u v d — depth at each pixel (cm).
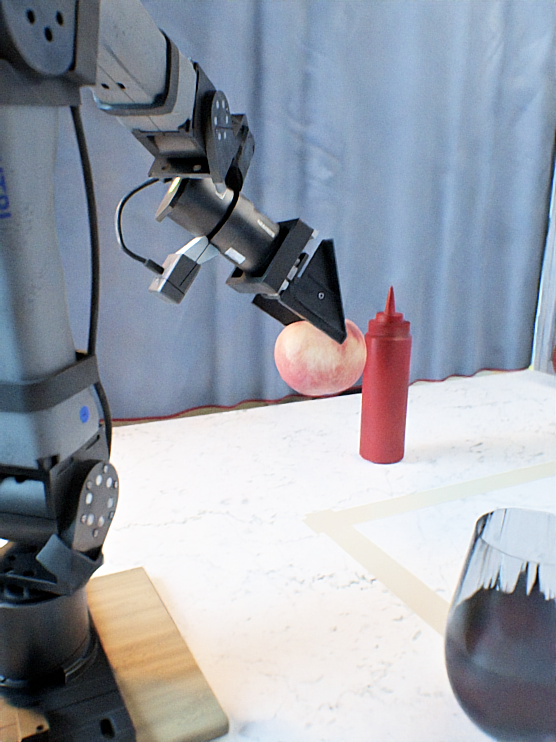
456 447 82.9
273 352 98.4
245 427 89.0
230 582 52.4
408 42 96.5
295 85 90.9
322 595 50.9
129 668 41.0
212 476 72.8
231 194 59.1
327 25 90.0
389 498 68.1
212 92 51.8
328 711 39.2
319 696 40.4
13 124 29.8
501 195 113.7
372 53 95.3
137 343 88.3
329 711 39.2
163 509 64.7
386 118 98.7
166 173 55.3
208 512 64.3
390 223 103.0
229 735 37.3
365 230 102.1
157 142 52.8
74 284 83.3
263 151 91.0
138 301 87.0
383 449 76.3
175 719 37.0
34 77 30.5
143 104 45.8
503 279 117.9
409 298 106.7
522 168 112.8
